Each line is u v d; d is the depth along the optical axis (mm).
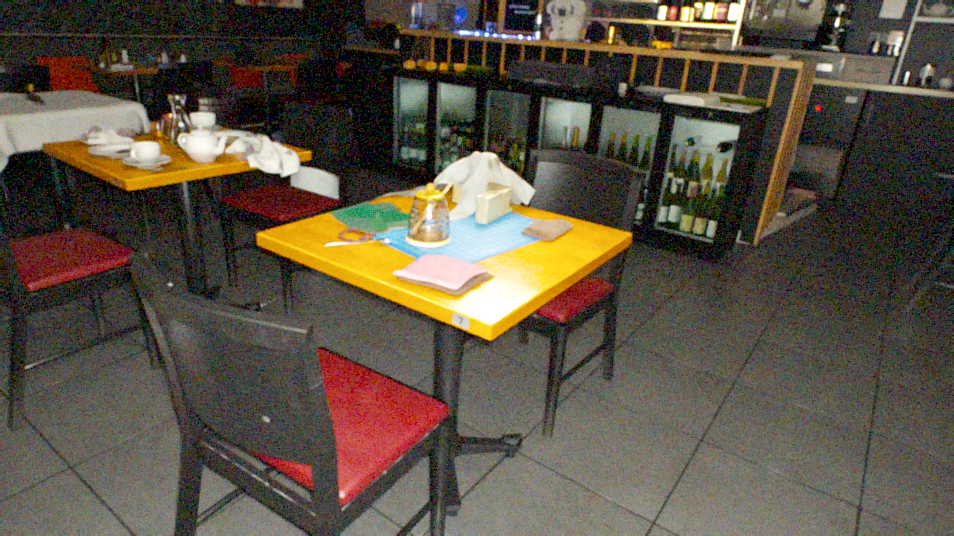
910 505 1732
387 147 4884
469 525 1570
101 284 1907
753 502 1710
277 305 2672
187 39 5928
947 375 2452
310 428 930
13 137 2597
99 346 2264
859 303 3094
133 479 1645
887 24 4584
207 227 3553
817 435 2022
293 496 1080
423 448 1267
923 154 4262
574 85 3865
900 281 3428
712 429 2020
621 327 2679
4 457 1688
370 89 4814
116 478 1644
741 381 2316
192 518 1261
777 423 2073
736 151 3219
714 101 3409
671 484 1760
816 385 2321
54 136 2718
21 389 1777
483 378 2227
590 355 2049
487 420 1992
